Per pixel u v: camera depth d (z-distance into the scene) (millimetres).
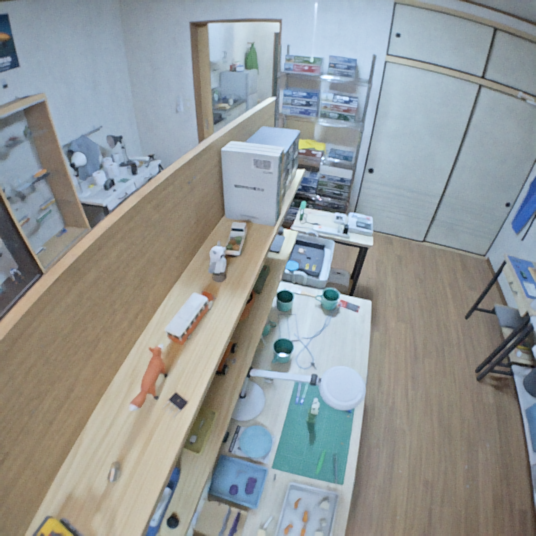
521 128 1970
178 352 521
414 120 2272
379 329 2216
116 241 423
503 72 1740
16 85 1512
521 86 1747
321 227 1884
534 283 1580
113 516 309
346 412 1050
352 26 1881
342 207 2775
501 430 1556
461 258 2912
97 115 2407
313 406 938
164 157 3230
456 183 2541
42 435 312
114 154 2674
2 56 1310
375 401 1783
